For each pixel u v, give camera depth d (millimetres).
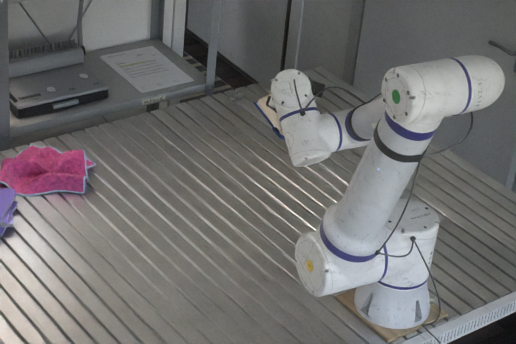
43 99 3887
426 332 3109
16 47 4150
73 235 3325
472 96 2519
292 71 3018
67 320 3015
